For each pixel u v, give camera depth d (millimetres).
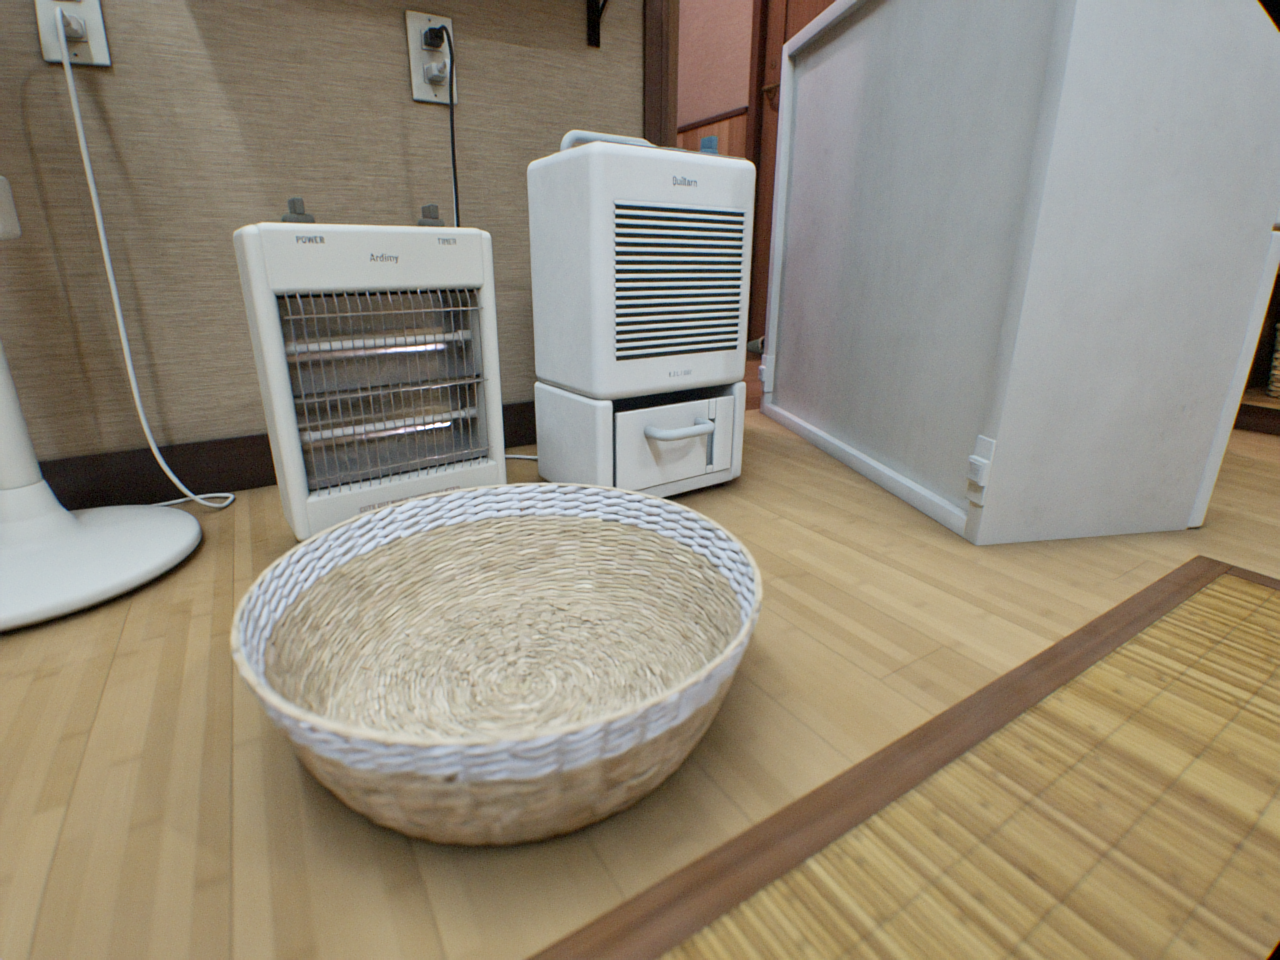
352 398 738
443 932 322
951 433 828
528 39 1009
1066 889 340
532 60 1021
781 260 1347
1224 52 616
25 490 660
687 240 796
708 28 2574
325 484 720
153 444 820
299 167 897
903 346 925
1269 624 593
